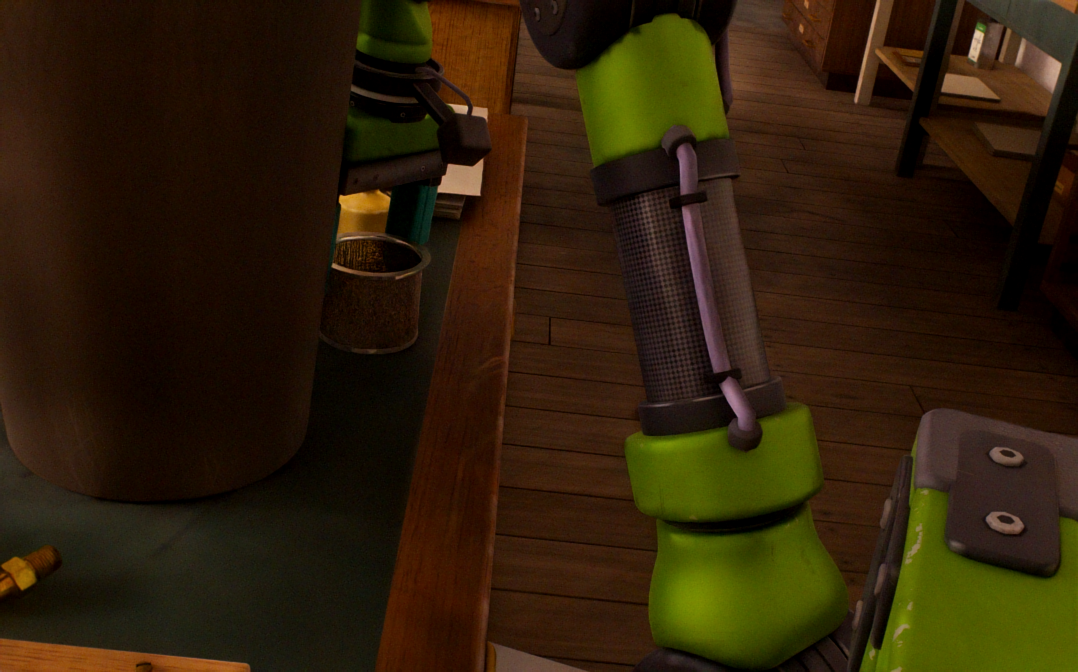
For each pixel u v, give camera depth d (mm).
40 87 545
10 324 634
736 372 488
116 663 505
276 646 594
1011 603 194
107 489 675
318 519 689
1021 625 189
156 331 622
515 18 2119
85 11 526
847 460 2372
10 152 568
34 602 601
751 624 488
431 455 763
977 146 3744
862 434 2472
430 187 887
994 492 220
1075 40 2867
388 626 617
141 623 597
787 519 500
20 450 692
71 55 536
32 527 652
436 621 625
